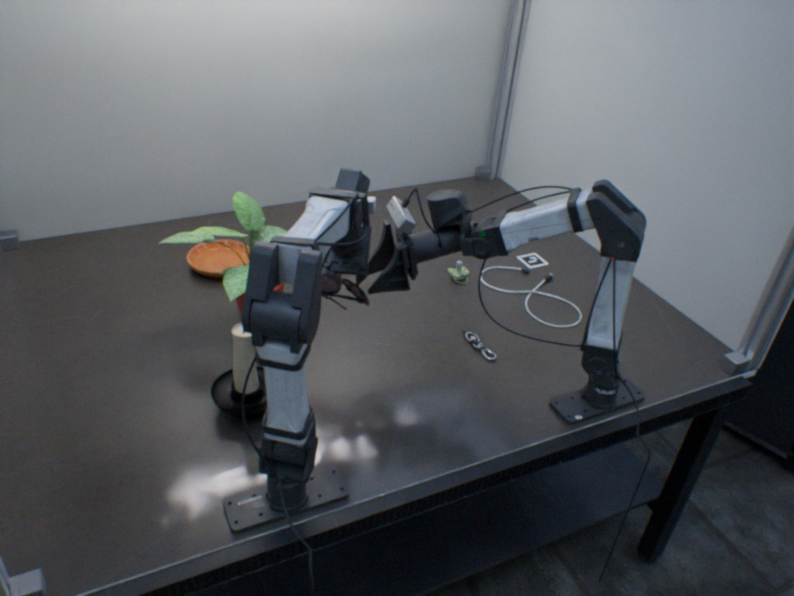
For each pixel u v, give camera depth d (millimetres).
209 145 1830
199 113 1773
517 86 2103
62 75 1589
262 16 1710
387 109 2003
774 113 1370
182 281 1652
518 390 1407
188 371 1387
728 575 1898
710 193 1544
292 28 1758
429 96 2040
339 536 1126
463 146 2193
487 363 1473
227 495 1140
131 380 1353
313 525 1106
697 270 1619
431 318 1596
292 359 932
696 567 1913
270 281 903
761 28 1360
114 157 1740
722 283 1562
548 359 1499
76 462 1175
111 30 1582
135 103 1692
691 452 1670
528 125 2091
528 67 2037
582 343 1294
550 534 1684
